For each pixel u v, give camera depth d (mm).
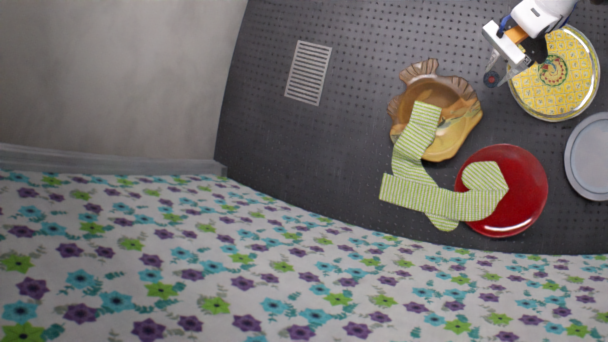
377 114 961
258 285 368
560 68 996
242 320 264
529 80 987
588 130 923
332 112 962
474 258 757
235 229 537
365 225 853
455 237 844
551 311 469
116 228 286
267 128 942
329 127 947
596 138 915
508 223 844
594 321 418
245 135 932
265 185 881
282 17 1063
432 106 950
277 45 1031
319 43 1032
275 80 993
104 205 319
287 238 605
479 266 701
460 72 1011
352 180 906
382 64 1009
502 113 959
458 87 938
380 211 868
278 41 1036
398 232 848
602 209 855
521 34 629
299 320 319
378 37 1036
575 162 895
